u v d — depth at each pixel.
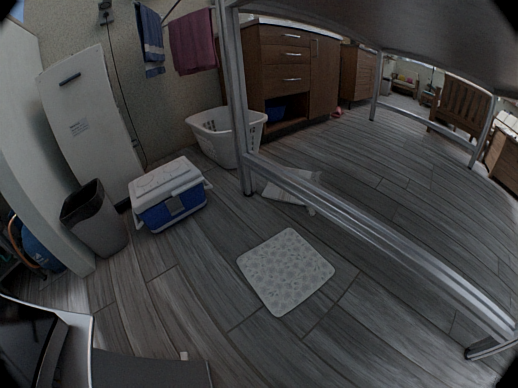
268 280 0.526
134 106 0.913
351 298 0.447
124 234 0.637
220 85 1.221
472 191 0.682
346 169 0.942
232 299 0.489
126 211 0.819
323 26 0.585
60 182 0.515
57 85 0.321
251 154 0.682
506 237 0.344
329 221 0.685
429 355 0.223
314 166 0.981
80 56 0.332
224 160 0.970
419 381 0.175
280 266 0.559
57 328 0.056
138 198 0.588
